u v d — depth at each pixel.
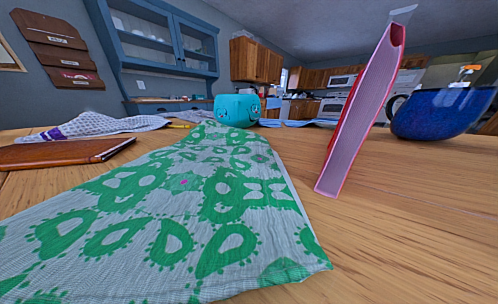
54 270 0.054
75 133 0.285
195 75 1.939
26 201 0.105
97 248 0.063
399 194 0.111
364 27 2.569
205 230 0.076
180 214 0.083
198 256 0.062
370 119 0.076
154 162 0.133
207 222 0.081
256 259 0.060
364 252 0.068
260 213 0.087
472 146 0.223
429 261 0.064
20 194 0.113
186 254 0.063
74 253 0.061
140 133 0.329
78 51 1.242
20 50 1.051
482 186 0.120
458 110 0.200
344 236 0.076
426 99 0.219
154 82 1.762
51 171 0.150
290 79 4.422
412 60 3.414
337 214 0.091
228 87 2.700
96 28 1.240
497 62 2.990
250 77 2.602
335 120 0.381
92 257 0.059
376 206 0.098
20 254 0.058
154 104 1.464
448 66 4.094
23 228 0.067
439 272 0.060
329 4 1.950
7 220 0.070
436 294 0.053
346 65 4.367
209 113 0.647
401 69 3.367
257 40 2.524
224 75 2.533
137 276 0.054
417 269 0.061
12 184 0.127
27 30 1.007
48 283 0.050
